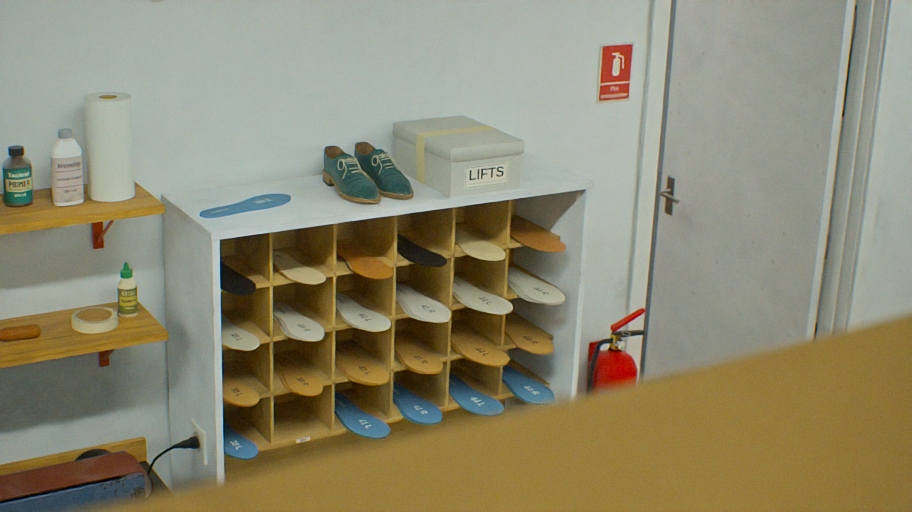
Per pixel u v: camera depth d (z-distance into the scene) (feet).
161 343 11.139
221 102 10.789
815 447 1.128
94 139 9.842
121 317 10.507
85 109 9.845
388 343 11.380
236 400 10.619
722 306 17.072
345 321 11.086
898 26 14.417
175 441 11.264
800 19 15.218
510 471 1.072
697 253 17.384
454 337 11.999
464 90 11.914
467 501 1.024
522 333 12.189
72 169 9.788
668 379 1.250
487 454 1.098
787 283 15.963
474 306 11.439
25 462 10.699
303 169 11.339
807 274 15.644
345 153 10.921
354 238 11.639
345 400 11.782
